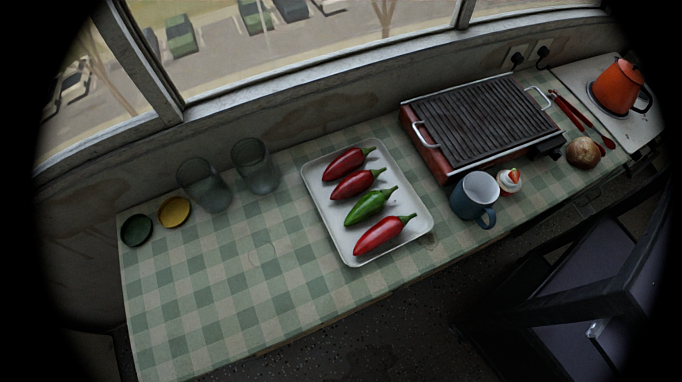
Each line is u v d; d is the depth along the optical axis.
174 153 0.623
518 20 0.789
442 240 0.654
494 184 0.625
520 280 1.261
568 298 0.549
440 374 1.255
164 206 0.685
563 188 0.720
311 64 0.663
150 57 0.476
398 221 0.625
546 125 0.707
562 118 0.835
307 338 1.325
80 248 0.727
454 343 1.316
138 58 0.431
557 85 0.904
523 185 0.722
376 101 0.779
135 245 0.627
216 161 0.707
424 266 0.627
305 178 0.716
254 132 0.682
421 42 0.717
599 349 0.460
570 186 0.723
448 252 0.641
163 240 0.646
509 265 1.487
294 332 0.564
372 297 0.596
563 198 0.706
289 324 0.571
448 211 0.687
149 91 0.490
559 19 0.797
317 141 0.779
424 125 0.705
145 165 0.610
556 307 0.578
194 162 0.675
